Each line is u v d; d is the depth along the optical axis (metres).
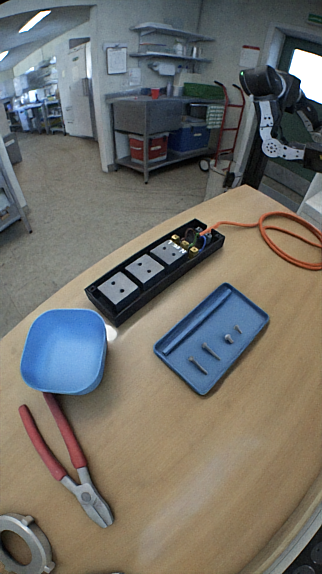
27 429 0.213
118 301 0.275
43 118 2.828
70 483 0.196
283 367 0.282
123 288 0.284
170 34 0.789
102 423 0.239
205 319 0.300
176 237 0.339
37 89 2.595
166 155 1.935
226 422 0.249
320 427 0.250
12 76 2.281
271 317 0.313
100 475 0.214
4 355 0.260
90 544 0.176
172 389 0.261
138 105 1.229
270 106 0.352
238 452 0.235
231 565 0.174
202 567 0.173
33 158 2.447
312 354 0.293
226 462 0.230
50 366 0.253
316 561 0.132
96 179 1.990
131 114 1.347
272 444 0.240
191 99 1.317
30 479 0.200
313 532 0.168
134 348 0.279
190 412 0.252
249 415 0.254
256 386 0.269
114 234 1.586
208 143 2.226
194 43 0.984
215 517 0.202
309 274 0.361
